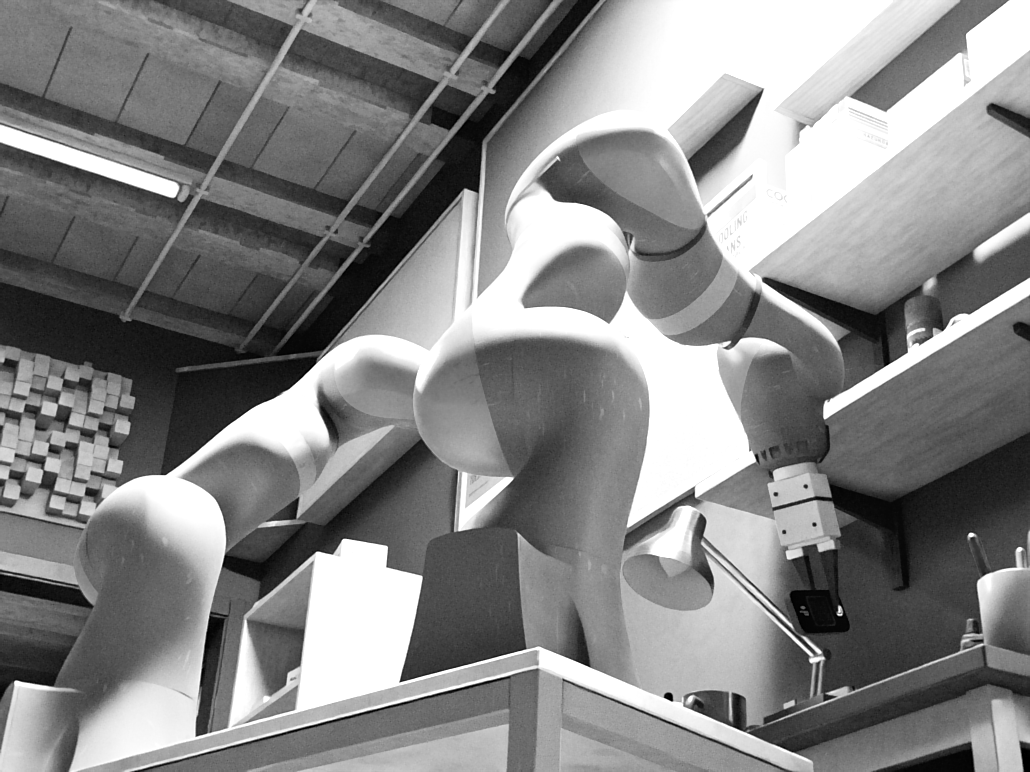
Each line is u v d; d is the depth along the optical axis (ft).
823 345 6.485
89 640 5.968
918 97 7.381
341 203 16.405
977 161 7.067
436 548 4.408
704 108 10.327
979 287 7.645
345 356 7.108
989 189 7.248
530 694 3.710
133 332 18.395
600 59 11.967
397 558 13.984
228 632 17.344
